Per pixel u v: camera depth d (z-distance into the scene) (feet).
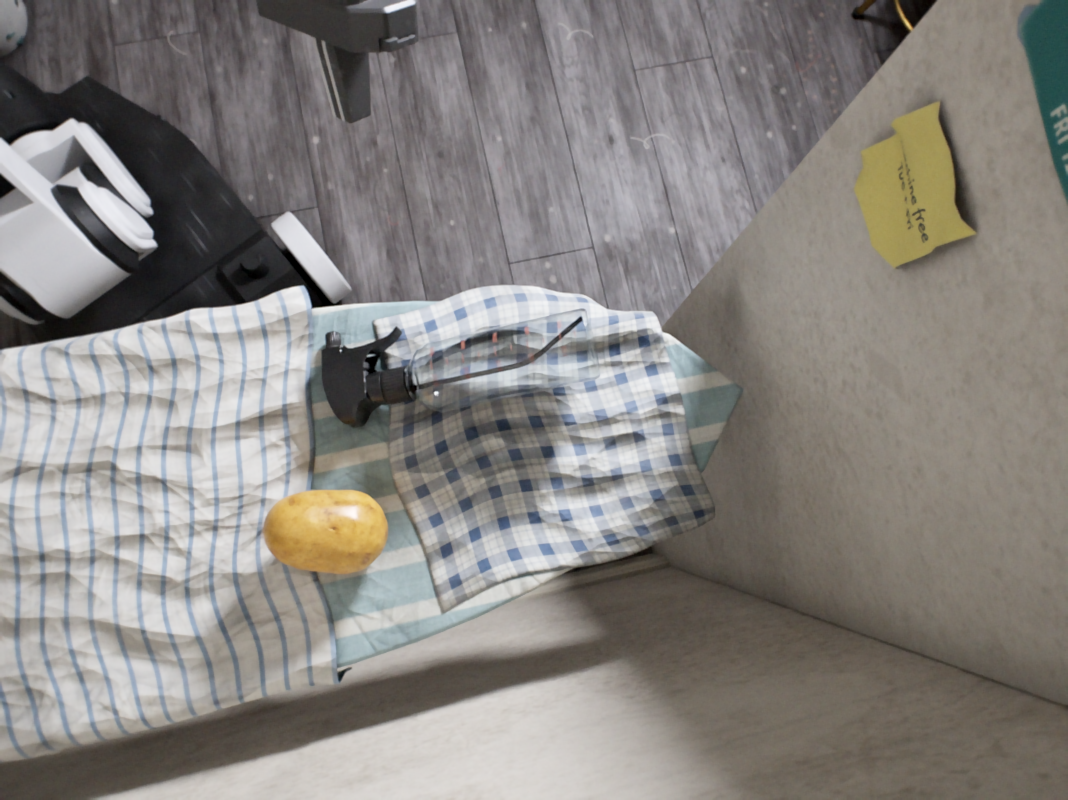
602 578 4.537
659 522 2.287
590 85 5.631
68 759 2.847
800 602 2.510
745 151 5.601
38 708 2.095
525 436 2.309
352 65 1.568
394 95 5.535
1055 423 1.212
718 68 5.711
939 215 1.364
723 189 5.538
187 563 2.193
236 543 2.209
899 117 1.361
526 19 5.701
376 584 2.212
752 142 5.617
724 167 5.569
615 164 5.529
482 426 2.308
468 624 4.041
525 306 2.376
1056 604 1.296
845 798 1.180
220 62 5.510
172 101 5.437
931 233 1.389
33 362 2.253
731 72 5.711
